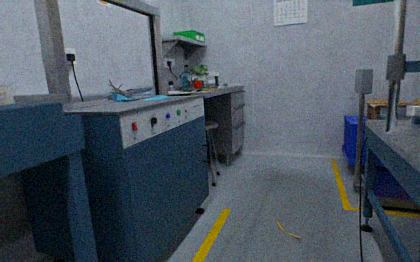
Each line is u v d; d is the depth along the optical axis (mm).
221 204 1682
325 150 2502
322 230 1341
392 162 858
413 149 756
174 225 1181
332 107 2407
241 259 1161
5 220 1100
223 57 2687
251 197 1757
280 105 2574
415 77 2135
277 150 2671
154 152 1017
